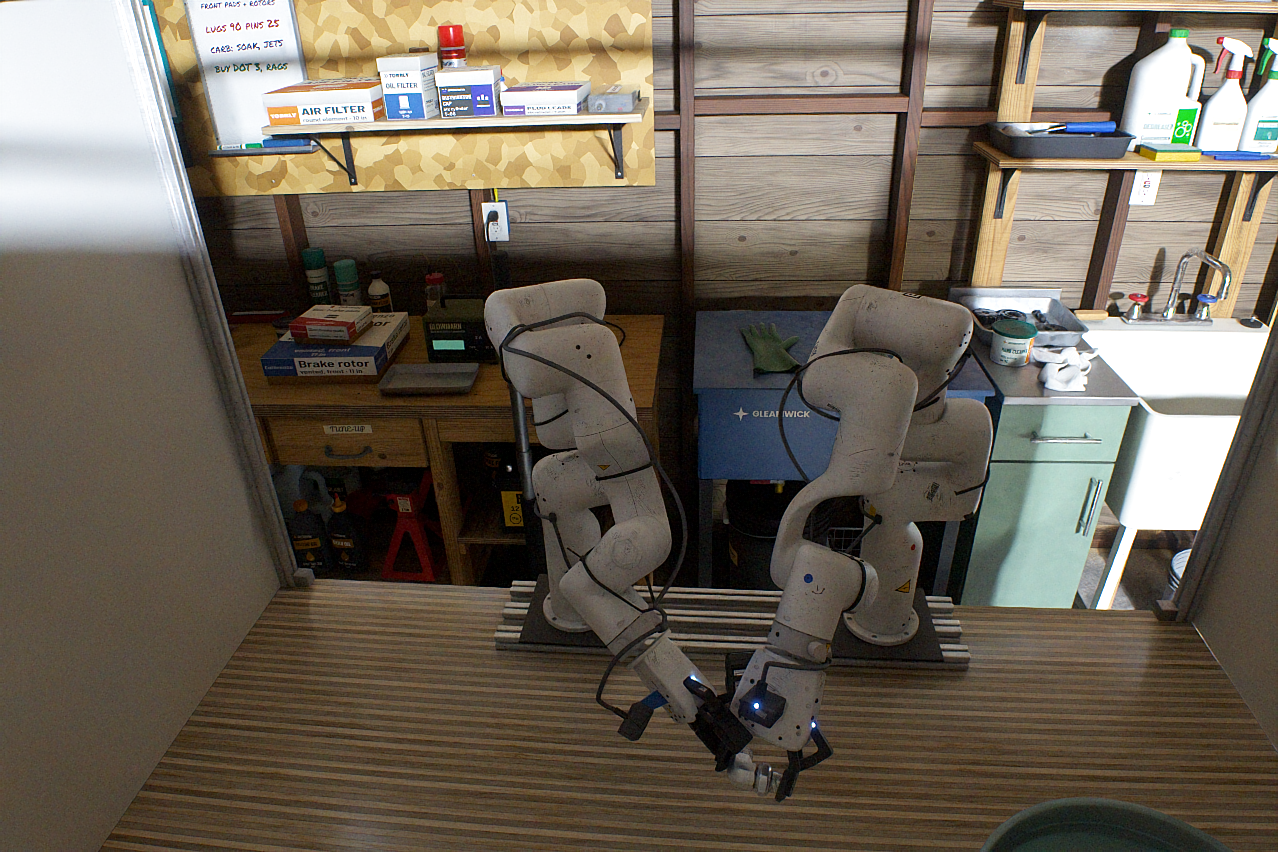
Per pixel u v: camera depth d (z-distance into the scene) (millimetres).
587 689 1352
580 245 2544
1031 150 2003
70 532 1062
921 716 1275
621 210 2480
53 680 1032
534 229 2531
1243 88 2159
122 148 1138
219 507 1398
